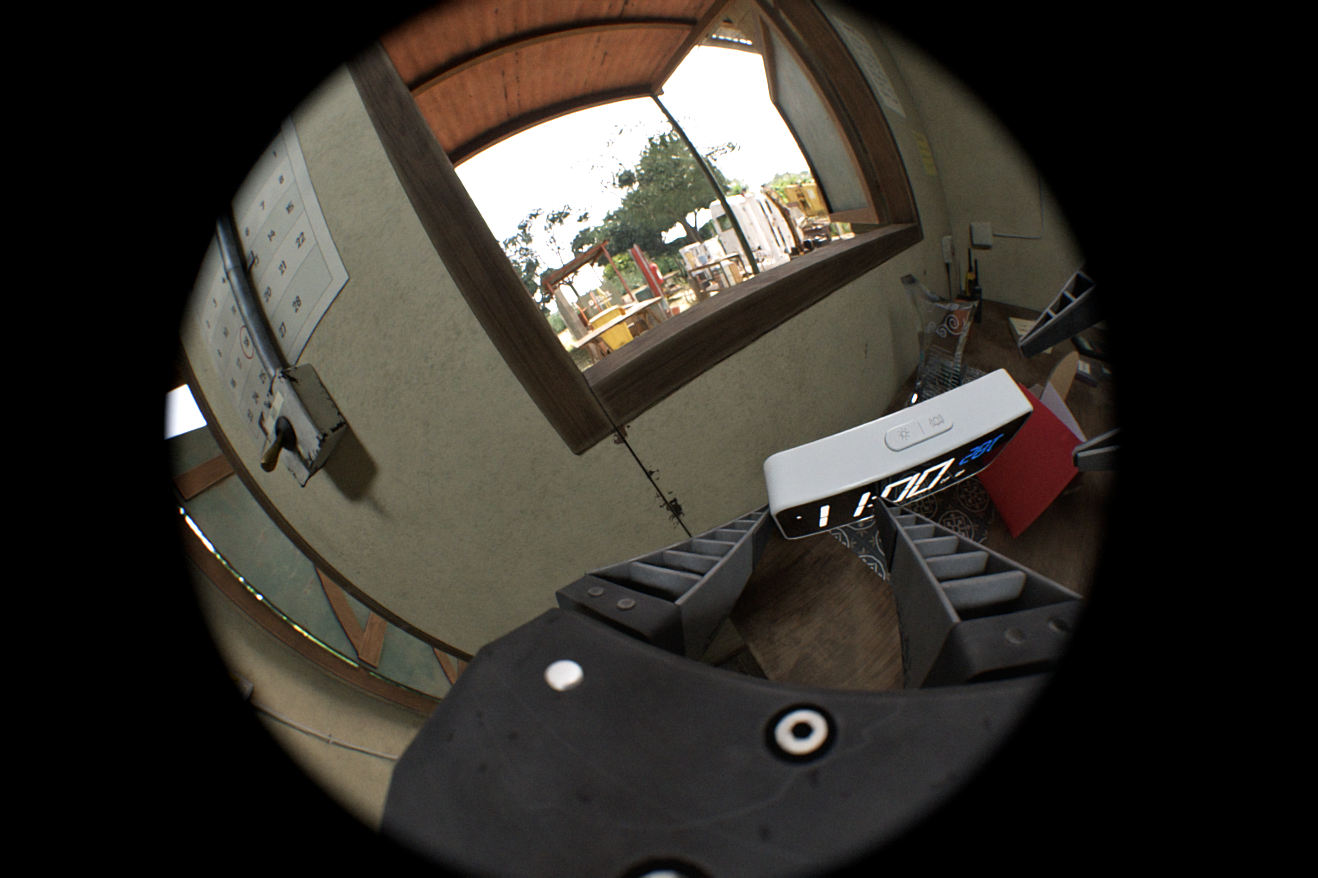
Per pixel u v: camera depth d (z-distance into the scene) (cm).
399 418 17.2
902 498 10.3
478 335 17.6
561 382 21.0
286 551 32.0
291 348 9.1
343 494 16.5
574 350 949.1
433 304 15.1
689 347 23.1
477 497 22.6
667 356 22.9
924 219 26.4
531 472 23.5
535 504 24.9
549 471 24.0
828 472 10.0
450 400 18.6
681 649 5.2
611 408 23.2
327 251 7.9
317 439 10.7
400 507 19.9
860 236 29.4
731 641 62.9
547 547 27.4
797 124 47.5
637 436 25.5
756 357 26.1
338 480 15.9
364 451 16.6
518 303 17.4
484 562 25.7
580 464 24.8
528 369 19.7
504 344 18.3
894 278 29.2
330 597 42.7
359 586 20.5
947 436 6.5
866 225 73.0
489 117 58.7
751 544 9.7
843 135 23.2
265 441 9.2
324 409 12.1
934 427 7.0
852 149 24.5
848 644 17.8
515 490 23.7
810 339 27.6
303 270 7.1
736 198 669.2
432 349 16.5
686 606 5.5
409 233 11.6
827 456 10.4
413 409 17.6
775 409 29.8
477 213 13.1
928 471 7.8
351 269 10.2
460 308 16.2
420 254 12.9
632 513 28.9
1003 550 9.5
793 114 43.1
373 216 9.1
